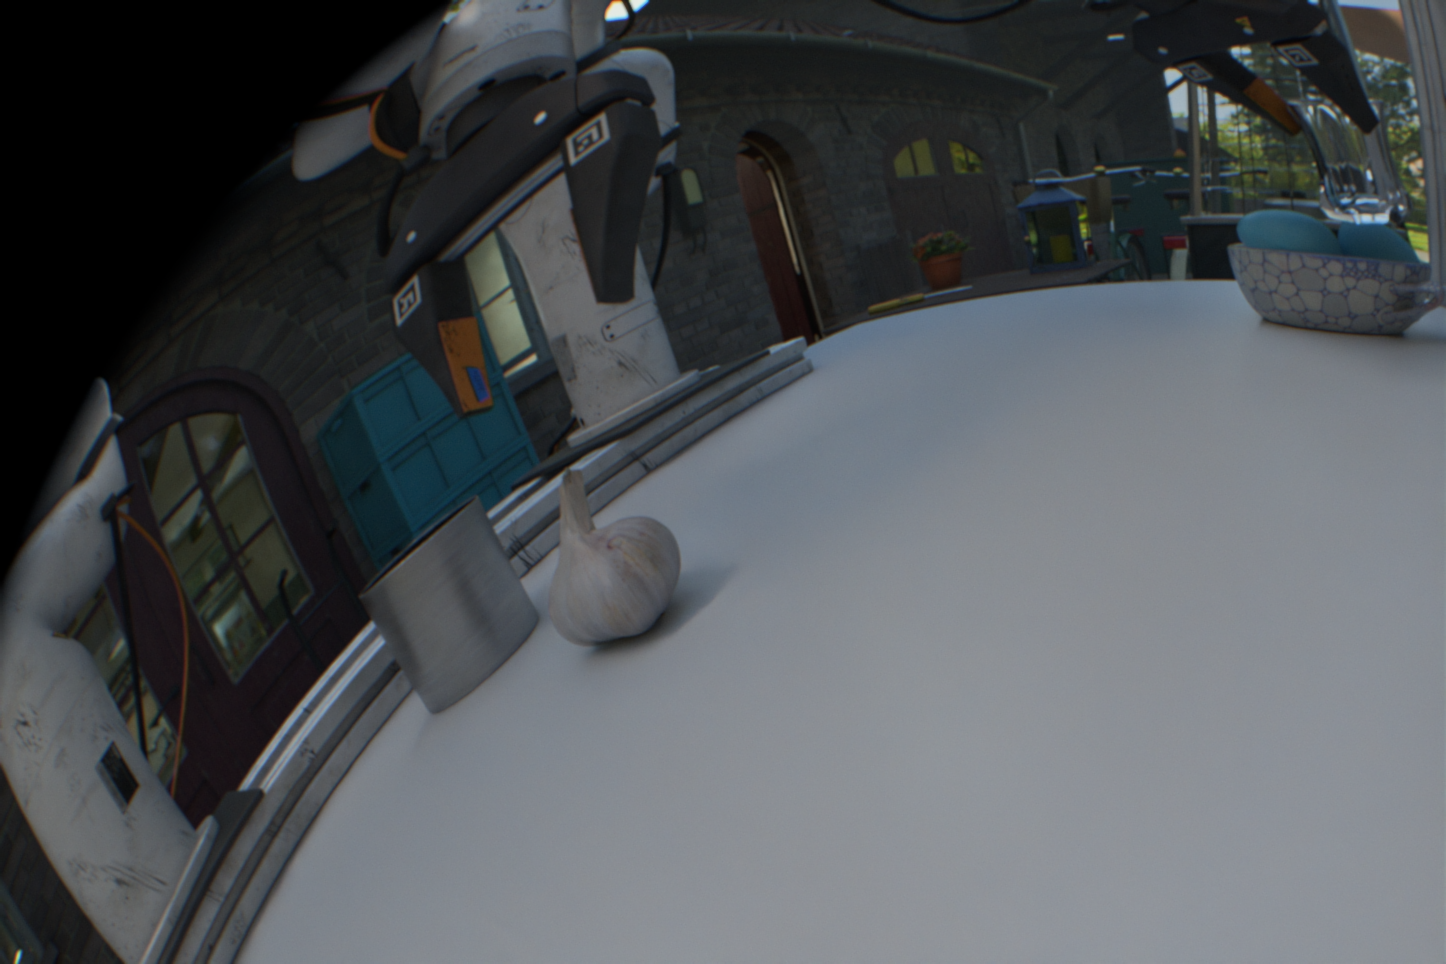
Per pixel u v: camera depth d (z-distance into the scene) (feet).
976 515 0.795
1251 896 0.442
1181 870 0.459
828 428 1.212
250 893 0.695
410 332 0.406
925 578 0.716
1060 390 1.111
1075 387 1.113
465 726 0.791
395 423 3.721
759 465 1.146
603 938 0.501
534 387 6.216
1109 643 0.600
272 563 10.710
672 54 3.053
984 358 1.404
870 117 8.978
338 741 0.853
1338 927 0.423
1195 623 0.603
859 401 1.322
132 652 0.359
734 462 1.215
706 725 0.630
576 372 1.208
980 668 0.604
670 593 0.757
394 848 0.663
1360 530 0.683
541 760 0.671
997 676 0.594
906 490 0.888
